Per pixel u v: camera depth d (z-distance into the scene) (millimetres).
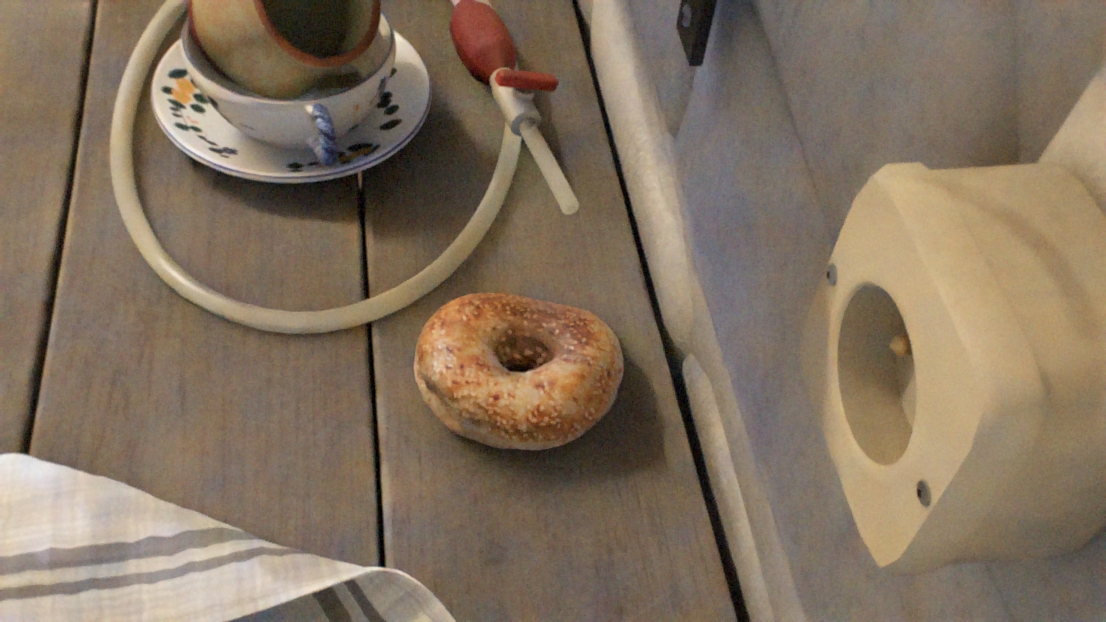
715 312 504
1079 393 207
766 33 425
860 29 340
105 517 457
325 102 574
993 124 281
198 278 566
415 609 455
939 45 293
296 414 519
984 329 209
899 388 266
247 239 585
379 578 456
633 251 600
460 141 644
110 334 541
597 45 700
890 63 321
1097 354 210
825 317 270
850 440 259
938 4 293
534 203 617
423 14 716
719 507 517
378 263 581
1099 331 213
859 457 254
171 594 446
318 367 537
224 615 439
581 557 483
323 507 490
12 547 443
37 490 464
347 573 446
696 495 506
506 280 580
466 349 507
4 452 497
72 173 614
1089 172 242
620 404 535
